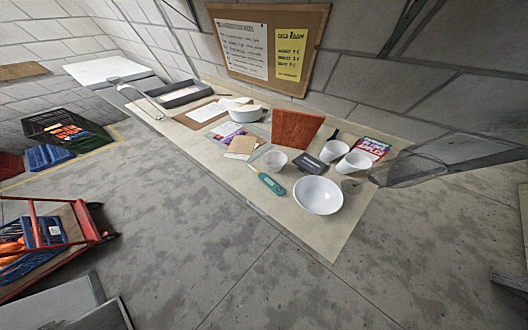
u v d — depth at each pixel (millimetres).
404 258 933
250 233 1046
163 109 704
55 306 685
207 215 1137
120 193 1279
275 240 1014
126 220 1122
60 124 1556
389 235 1023
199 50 731
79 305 739
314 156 484
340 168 412
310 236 324
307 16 344
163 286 862
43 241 810
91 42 1408
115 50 1551
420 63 306
